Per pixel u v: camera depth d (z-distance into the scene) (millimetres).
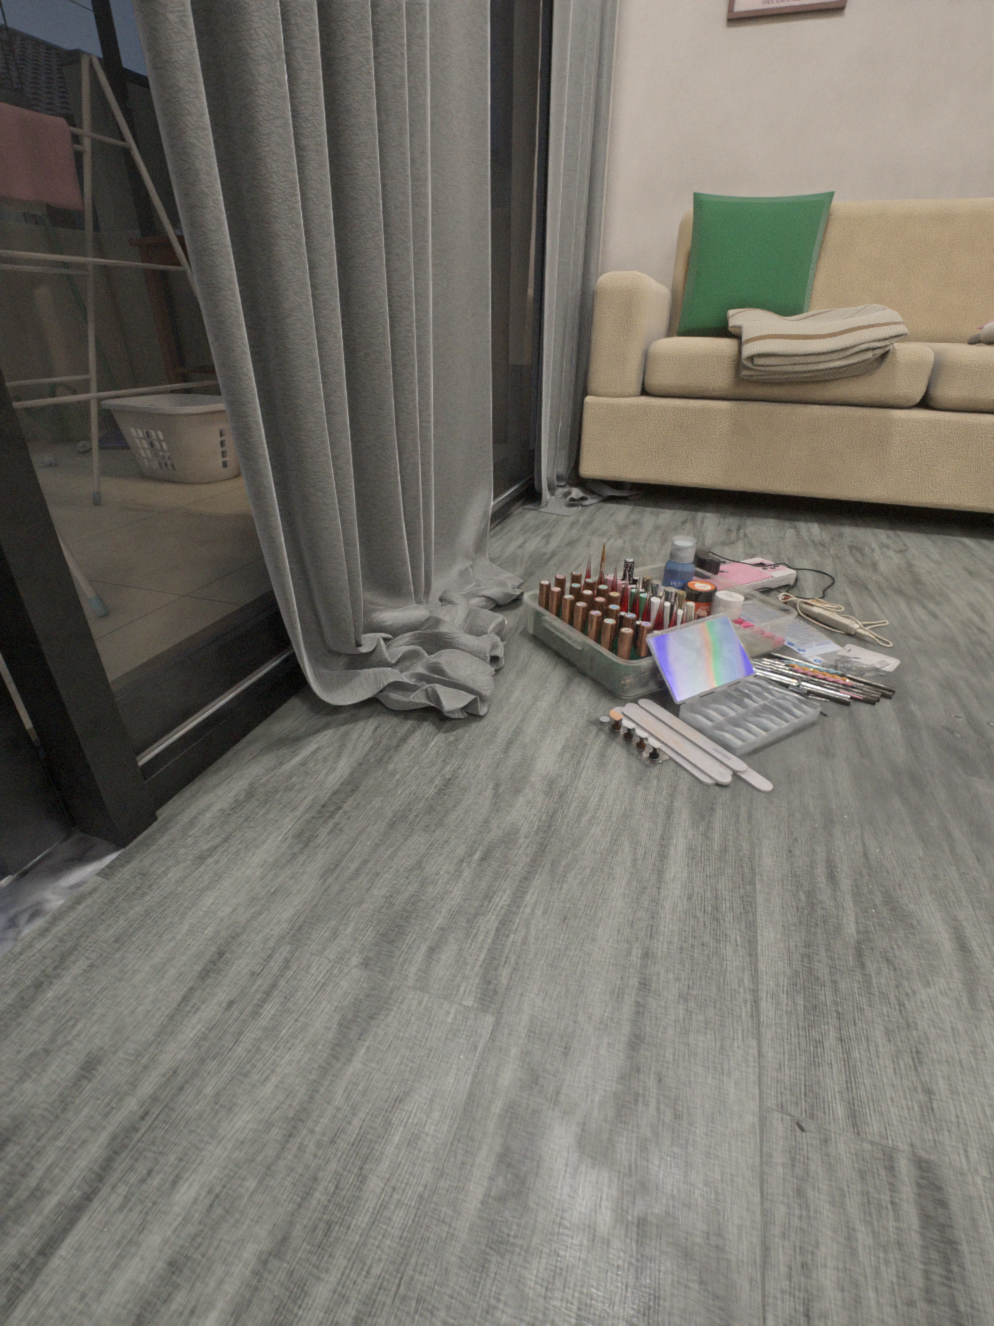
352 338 754
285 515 734
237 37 489
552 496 1839
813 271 1803
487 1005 468
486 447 1230
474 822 641
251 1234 345
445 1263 336
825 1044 442
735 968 495
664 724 793
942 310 1795
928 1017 459
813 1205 358
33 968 489
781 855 602
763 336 1418
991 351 1349
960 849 609
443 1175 372
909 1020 457
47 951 503
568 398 1753
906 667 938
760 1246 342
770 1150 384
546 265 1426
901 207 1724
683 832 629
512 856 600
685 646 843
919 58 1724
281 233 558
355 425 812
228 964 495
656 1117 400
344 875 578
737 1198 362
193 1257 336
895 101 1782
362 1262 335
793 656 967
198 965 494
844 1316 316
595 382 1637
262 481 612
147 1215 352
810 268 1784
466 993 476
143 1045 438
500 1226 350
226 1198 360
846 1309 318
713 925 531
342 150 653
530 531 1540
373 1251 340
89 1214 352
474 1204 359
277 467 700
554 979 487
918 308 1812
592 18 1352
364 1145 385
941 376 1399
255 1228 348
